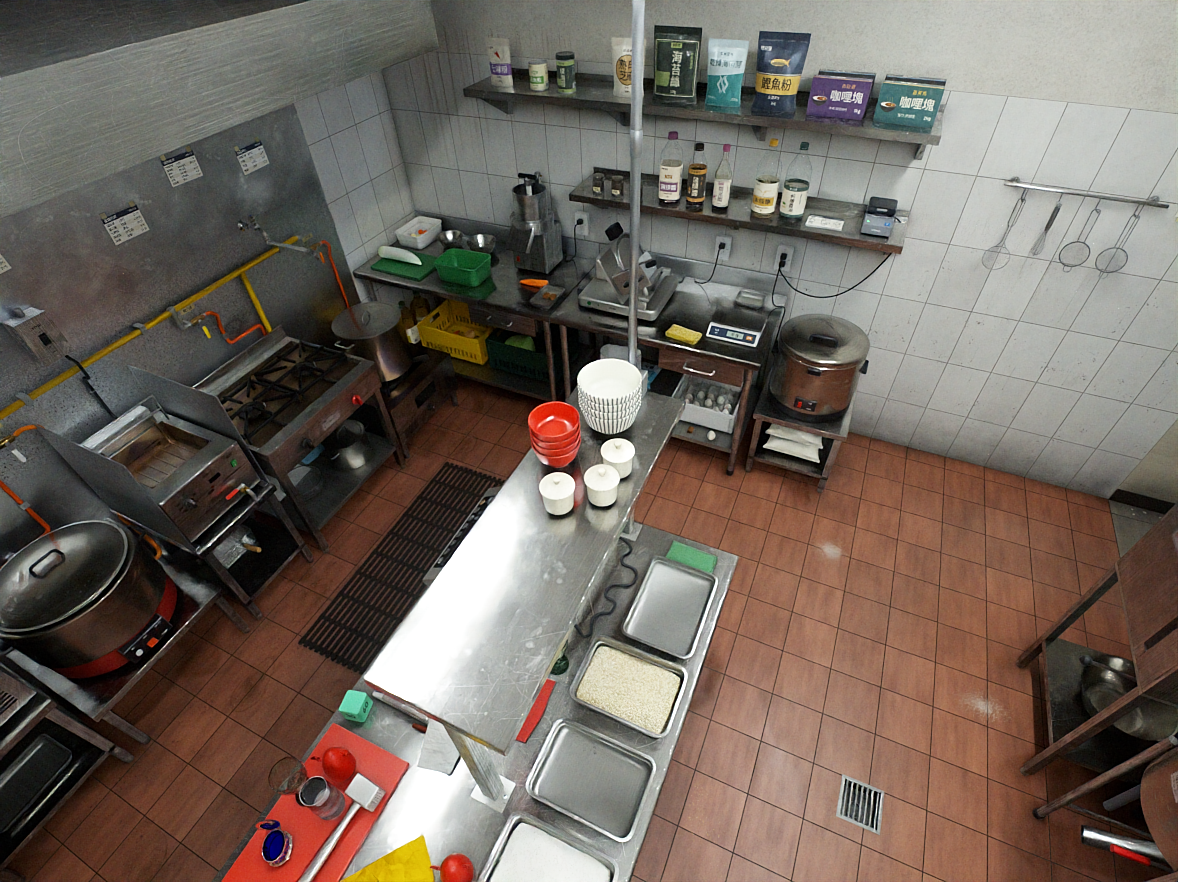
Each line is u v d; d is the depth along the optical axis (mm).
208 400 2255
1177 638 1548
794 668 2456
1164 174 2110
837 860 1970
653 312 2859
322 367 2888
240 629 2616
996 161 2311
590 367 1460
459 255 3344
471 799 1442
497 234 3582
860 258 2785
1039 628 2537
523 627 1124
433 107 3217
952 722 2274
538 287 3199
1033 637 2508
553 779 1468
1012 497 3061
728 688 2407
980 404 2999
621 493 1355
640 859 1995
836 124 2209
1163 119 2016
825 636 2552
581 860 1330
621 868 1330
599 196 2844
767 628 2590
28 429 2112
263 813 1430
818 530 2957
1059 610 2593
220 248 2646
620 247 2913
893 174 2498
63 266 2113
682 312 2975
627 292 2824
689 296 3082
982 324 2740
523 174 2992
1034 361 2746
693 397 3350
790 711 2332
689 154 2808
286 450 2516
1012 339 2725
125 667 2192
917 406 3159
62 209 2062
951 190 2444
